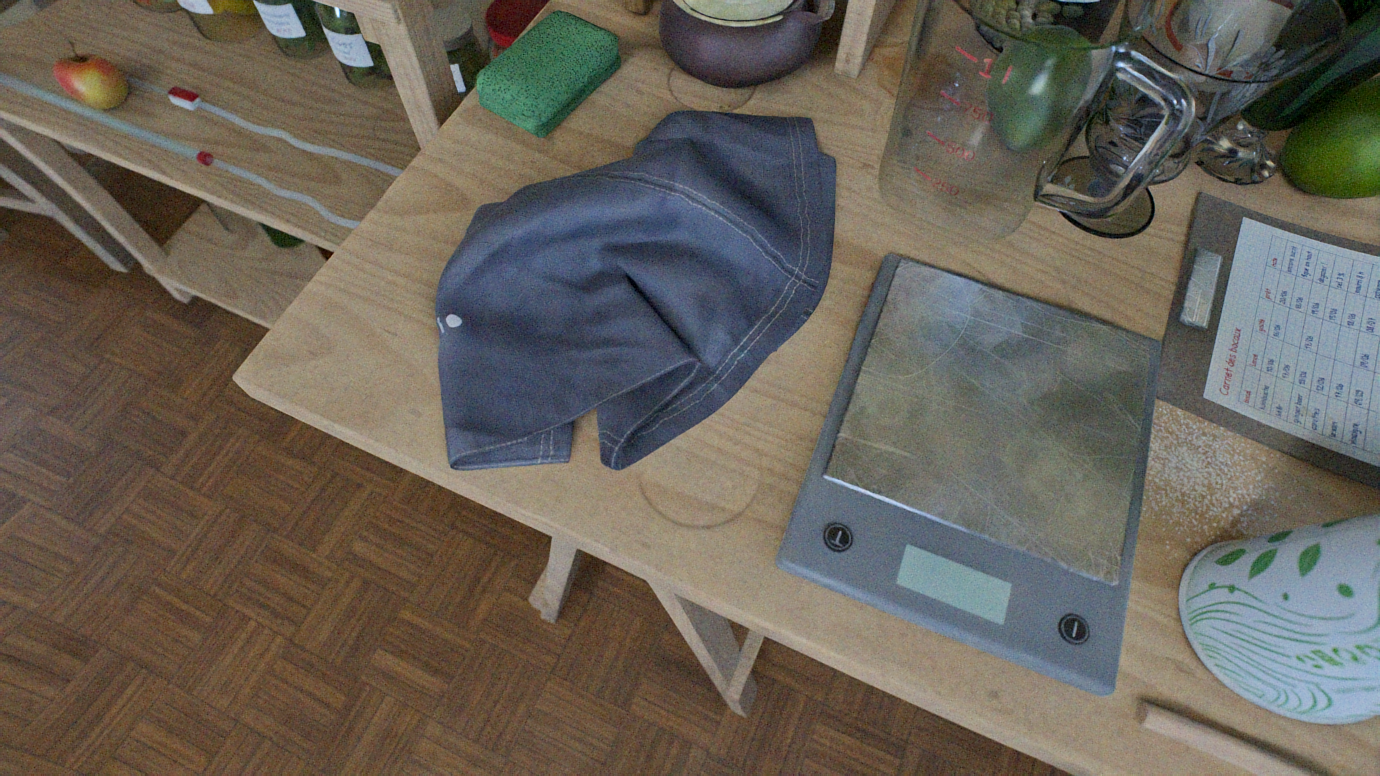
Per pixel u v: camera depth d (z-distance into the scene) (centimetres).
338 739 101.9
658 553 37.5
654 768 100.6
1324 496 39.1
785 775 100.2
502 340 41.7
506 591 111.6
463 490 39.9
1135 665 35.0
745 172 48.8
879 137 51.1
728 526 38.2
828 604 36.4
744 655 88.5
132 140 92.0
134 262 140.0
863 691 105.3
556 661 107.0
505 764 100.7
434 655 107.3
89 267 139.4
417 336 43.4
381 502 118.0
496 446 39.0
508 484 39.2
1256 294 44.8
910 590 35.0
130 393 126.9
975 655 35.3
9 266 139.3
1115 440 38.3
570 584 92.8
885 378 39.9
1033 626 34.3
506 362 41.2
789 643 36.8
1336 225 47.7
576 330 43.1
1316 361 42.6
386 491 118.9
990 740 102.2
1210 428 40.9
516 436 39.5
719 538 37.9
